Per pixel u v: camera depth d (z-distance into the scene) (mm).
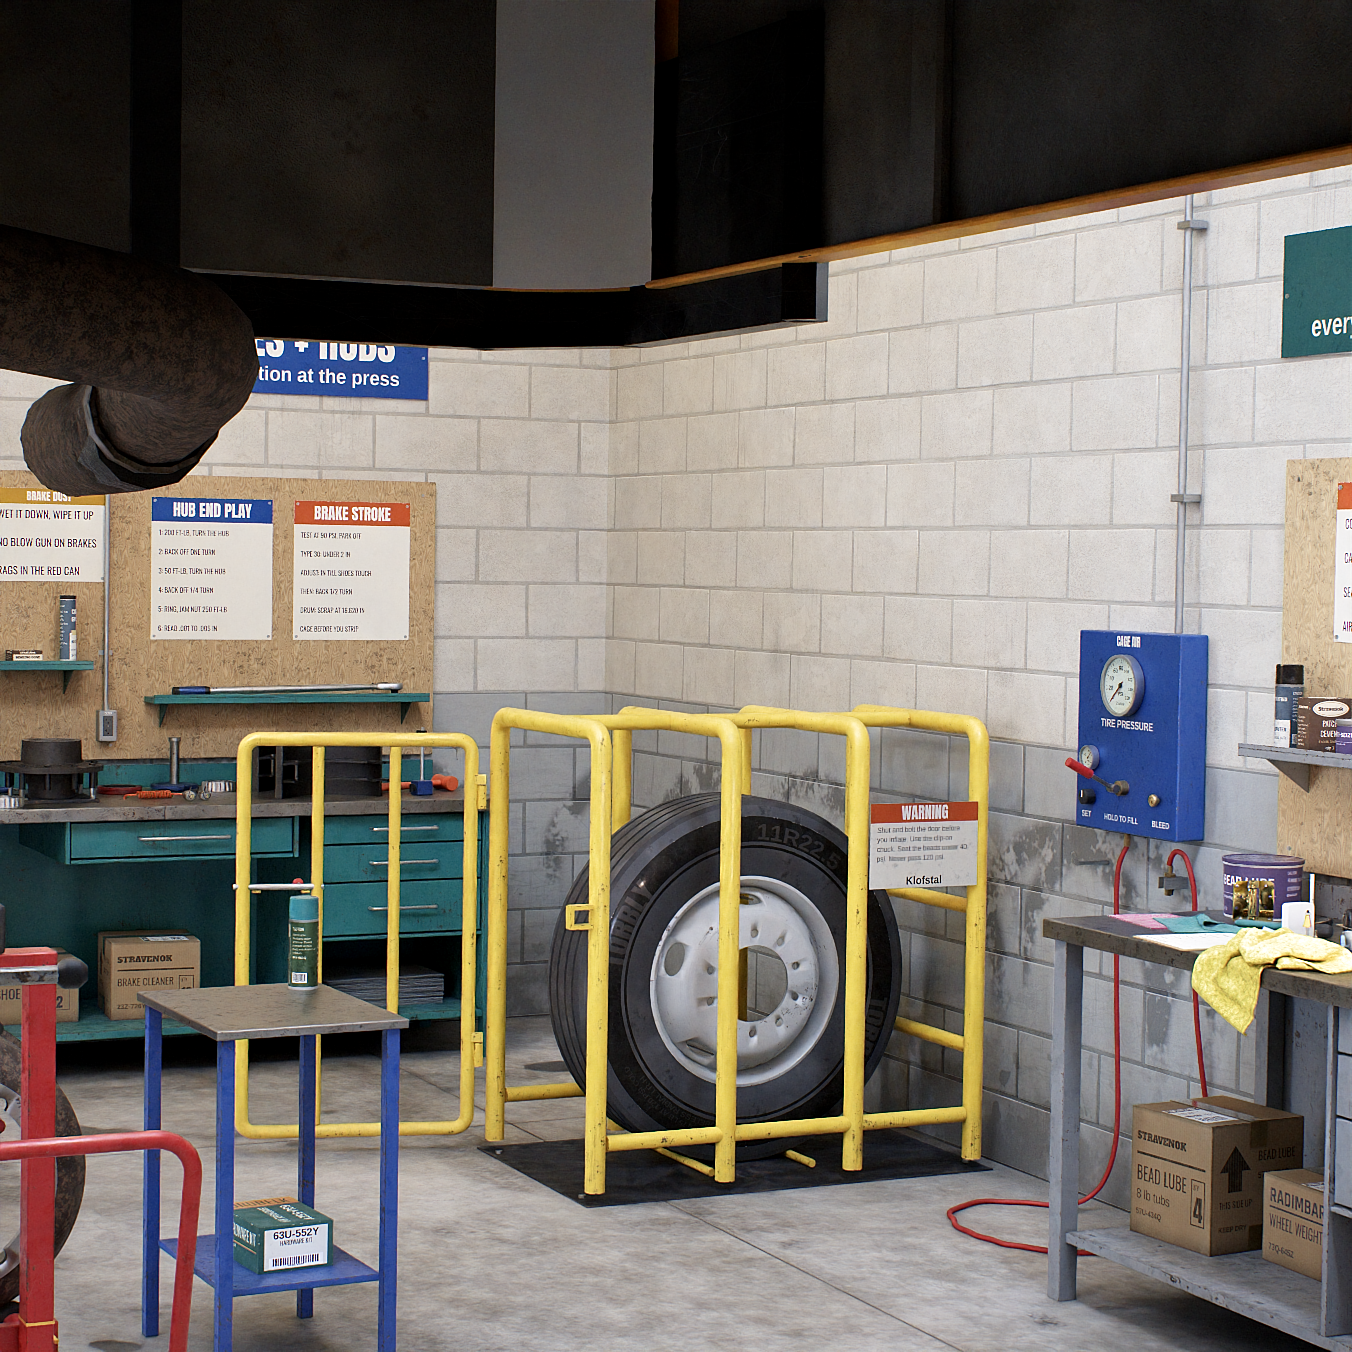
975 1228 7245
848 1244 7053
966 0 2060
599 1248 6970
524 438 10352
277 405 9937
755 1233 7152
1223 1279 6125
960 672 8212
